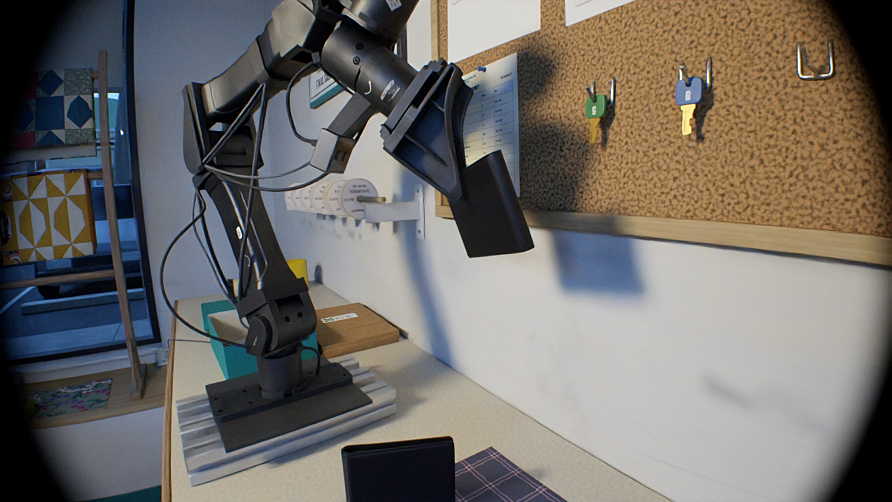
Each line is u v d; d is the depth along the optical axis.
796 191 0.282
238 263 0.539
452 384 0.687
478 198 0.374
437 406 0.618
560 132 0.473
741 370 0.340
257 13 1.889
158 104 1.706
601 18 0.407
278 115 1.780
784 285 0.305
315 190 0.953
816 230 0.269
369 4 0.360
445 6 0.633
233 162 0.535
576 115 0.451
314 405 0.538
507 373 0.622
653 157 0.381
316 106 1.269
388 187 0.904
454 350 0.744
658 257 0.400
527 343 0.577
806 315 0.292
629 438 0.447
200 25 1.753
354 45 0.383
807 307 0.291
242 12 1.849
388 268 0.951
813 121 0.265
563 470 0.465
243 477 0.453
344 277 1.228
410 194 0.821
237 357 0.681
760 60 0.290
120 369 1.723
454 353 0.745
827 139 0.258
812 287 0.287
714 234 0.335
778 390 0.313
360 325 0.908
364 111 0.407
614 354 0.456
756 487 0.328
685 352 0.384
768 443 0.320
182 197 1.819
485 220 0.377
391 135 0.365
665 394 0.406
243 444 0.448
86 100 1.345
